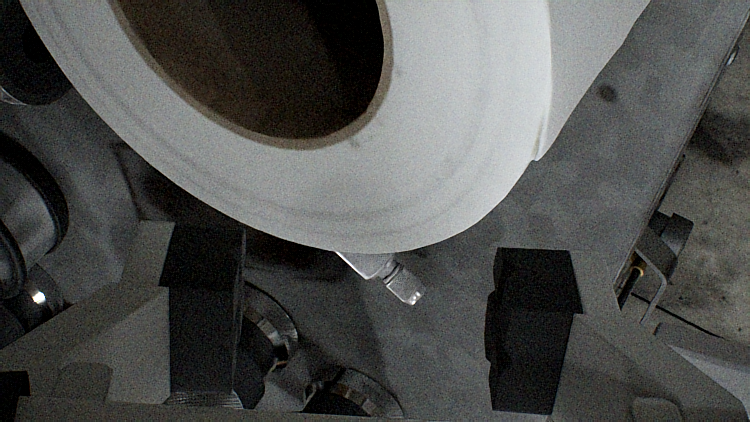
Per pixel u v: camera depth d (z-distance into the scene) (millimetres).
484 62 248
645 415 134
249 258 527
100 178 545
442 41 250
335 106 301
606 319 151
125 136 329
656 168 382
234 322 161
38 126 543
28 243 554
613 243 412
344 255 457
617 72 366
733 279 1614
